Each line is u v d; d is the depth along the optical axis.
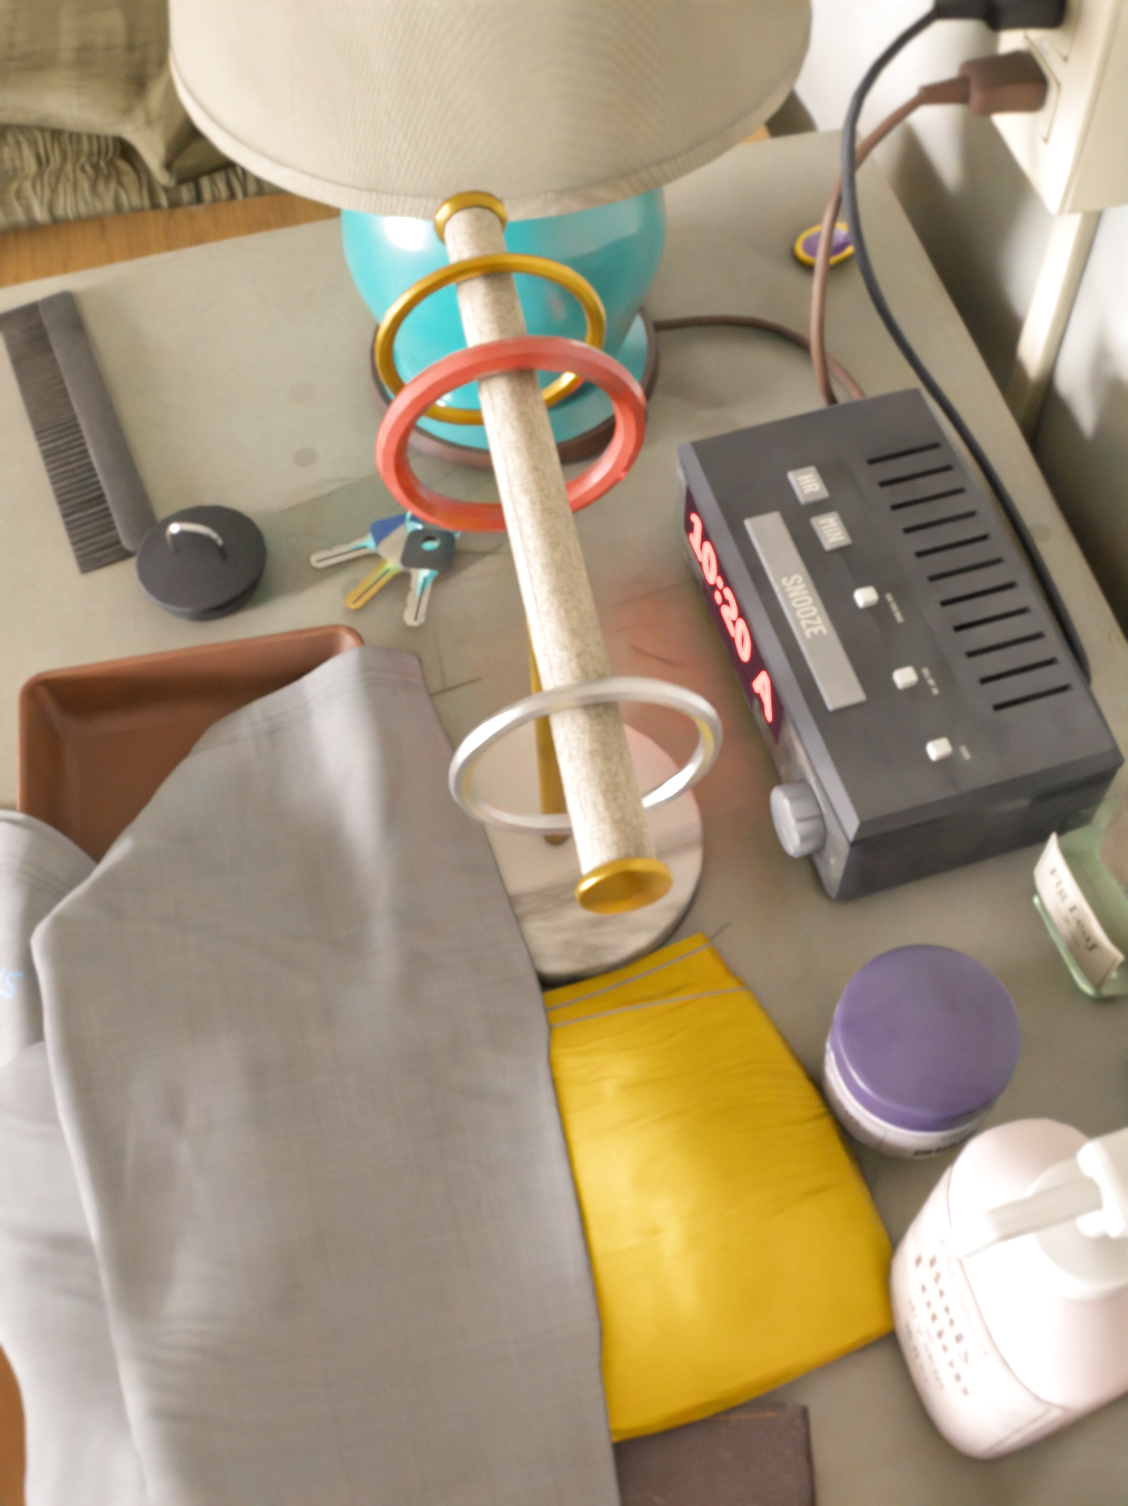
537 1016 0.587
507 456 0.461
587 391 0.732
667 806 0.633
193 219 0.975
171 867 0.607
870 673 0.604
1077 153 0.611
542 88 0.506
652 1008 0.594
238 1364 0.519
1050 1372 0.412
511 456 0.460
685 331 0.778
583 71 0.505
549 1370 0.525
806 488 0.646
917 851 0.597
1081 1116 0.580
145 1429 0.500
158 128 0.893
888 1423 0.529
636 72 0.512
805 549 0.634
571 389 0.543
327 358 0.776
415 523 0.718
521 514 0.450
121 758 0.663
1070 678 0.601
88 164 0.928
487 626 0.695
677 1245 0.536
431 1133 0.570
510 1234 0.555
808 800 0.598
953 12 0.579
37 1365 0.538
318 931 0.598
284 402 0.763
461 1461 0.509
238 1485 0.487
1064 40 0.589
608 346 0.700
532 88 0.506
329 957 0.589
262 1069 0.559
